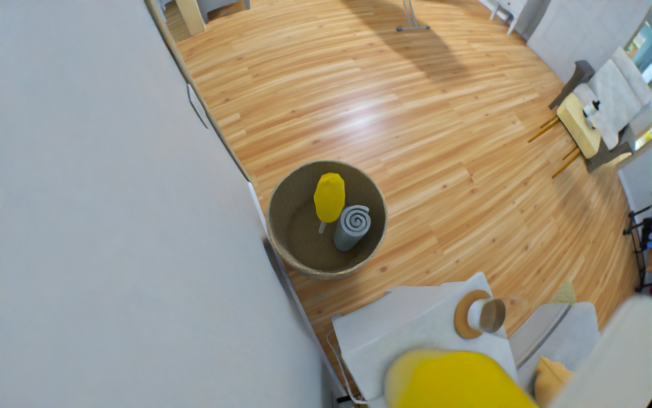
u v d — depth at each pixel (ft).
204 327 0.612
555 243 3.262
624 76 2.013
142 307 0.393
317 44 4.876
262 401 0.646
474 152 3.913
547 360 1.371
